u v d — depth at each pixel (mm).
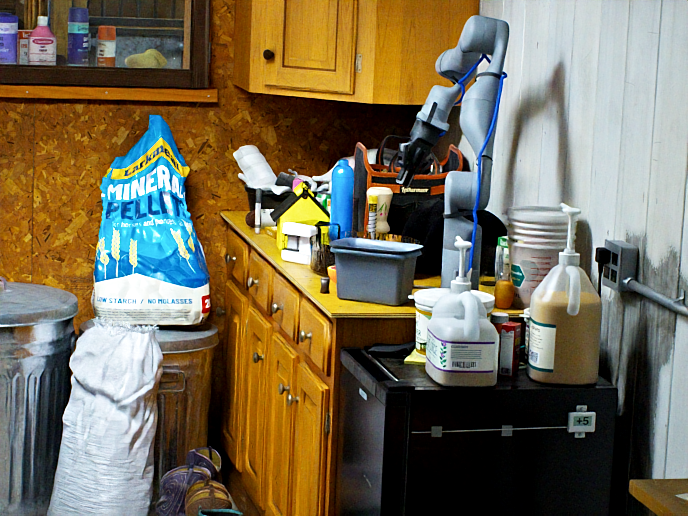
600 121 4776
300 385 5092
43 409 5831
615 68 4677
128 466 5646
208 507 5419
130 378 5644
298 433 5114
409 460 4367
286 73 5860
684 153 4267
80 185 6210
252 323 5778
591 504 4480
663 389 4378
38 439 5838
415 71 5749
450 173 4809
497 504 4430
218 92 6252
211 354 6024
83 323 6054
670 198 4343
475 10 5756
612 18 4698
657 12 4421
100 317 5900
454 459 4389
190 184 6285
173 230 6029
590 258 4840
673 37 4329
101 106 6181
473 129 4837
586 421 4426
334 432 4826
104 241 5975
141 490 5681
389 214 5748
